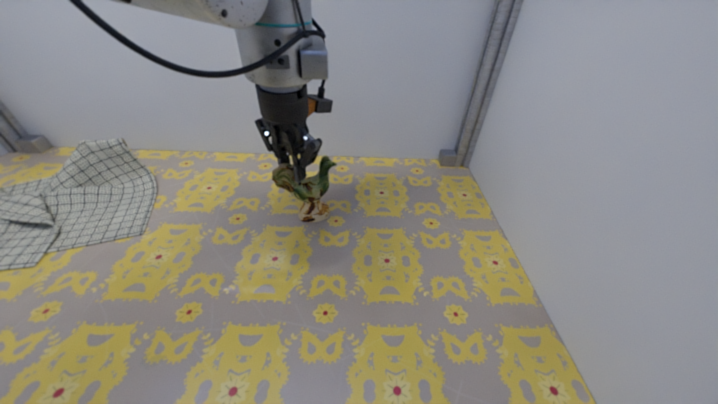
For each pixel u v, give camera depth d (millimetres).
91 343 370
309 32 340
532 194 479
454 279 476
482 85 621
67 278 443
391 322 412
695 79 251
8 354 356
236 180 668
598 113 351
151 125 712
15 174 645
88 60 613
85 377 340
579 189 378
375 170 731
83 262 468
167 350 368
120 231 521
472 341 396
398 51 610
